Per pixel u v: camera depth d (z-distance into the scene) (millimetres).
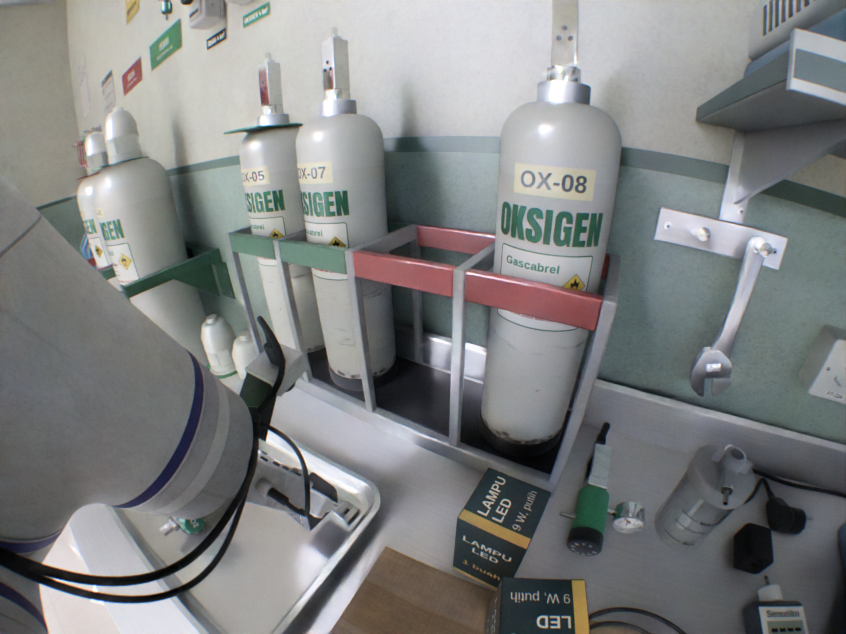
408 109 437
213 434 155
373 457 447
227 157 677
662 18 243
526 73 345
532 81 346
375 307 465
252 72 535
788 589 214
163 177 713
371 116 469
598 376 475
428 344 577
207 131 677
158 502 131
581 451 445
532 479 383
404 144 465
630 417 445
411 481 414
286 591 279
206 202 799
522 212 277
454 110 408
